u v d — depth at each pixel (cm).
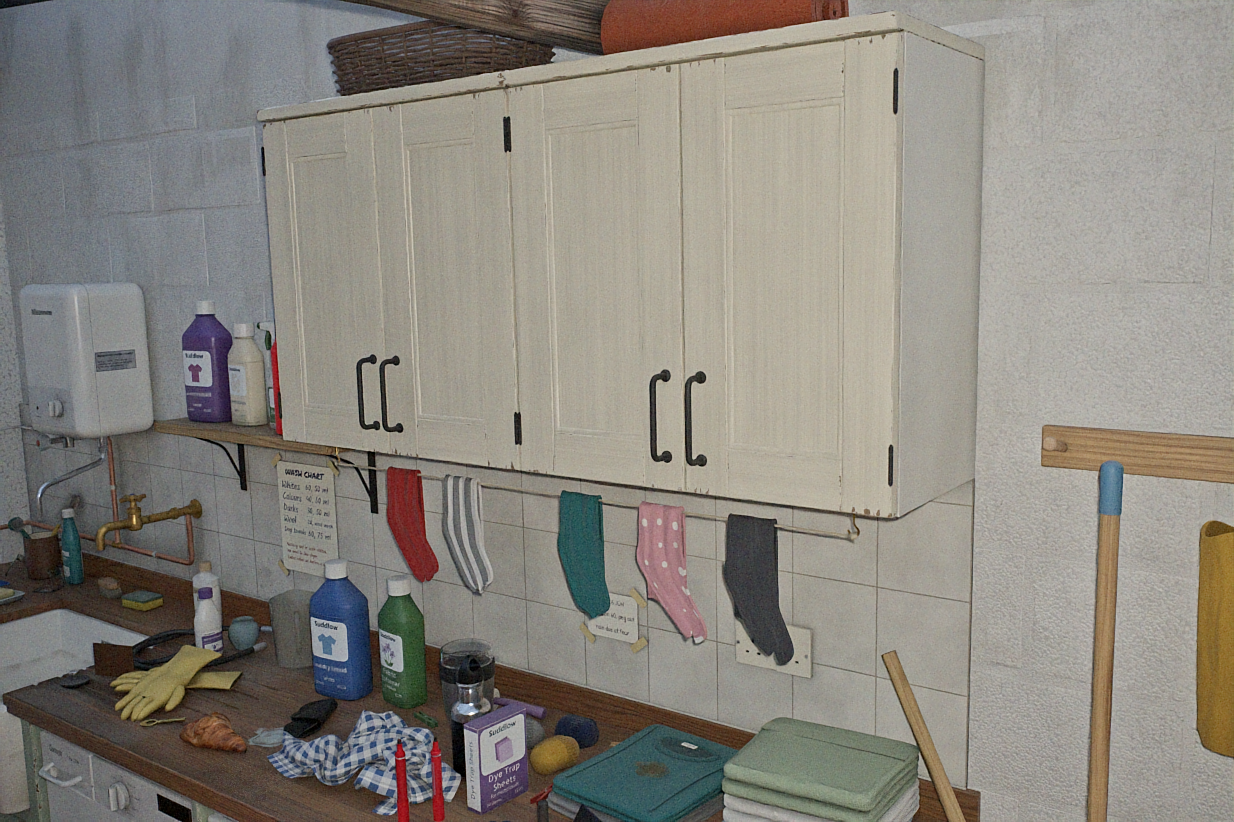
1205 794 154.7
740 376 154.1
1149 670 157.0
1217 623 142.9
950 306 154.4
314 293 206.4
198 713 226.9
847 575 182.0
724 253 152.4
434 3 144.7
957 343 157.6
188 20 270.7
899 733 180.2
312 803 187.2
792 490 150.9
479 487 195.4
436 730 215.1
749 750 168.8
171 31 275.4
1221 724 144.2
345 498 256.4
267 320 267.6
